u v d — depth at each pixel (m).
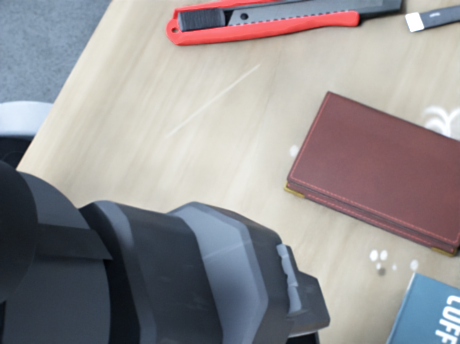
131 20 0.723
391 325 0.638
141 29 0.720
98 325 0.286
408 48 0.716
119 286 0.310
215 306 0.339
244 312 0.334
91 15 1.665
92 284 0.287
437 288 0.615
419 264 0.654
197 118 0.693
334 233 0.662
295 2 0.718
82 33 1.652
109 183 0.674
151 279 0.314
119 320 0.309
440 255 0.657
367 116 0.681
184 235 0.341
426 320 0.607
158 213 0.339
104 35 0.718
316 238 0.660
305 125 0.692
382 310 0.642
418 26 0.718
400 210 0.654
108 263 0.297
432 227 0.650
